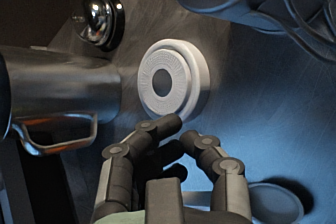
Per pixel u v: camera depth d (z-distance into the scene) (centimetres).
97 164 51.7
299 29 29.1
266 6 22.8
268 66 31.3
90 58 45.2
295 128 29.9
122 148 20.6
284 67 30.2
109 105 45.1
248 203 18.9
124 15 45.1
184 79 35.4
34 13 64.5
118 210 15.9
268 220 31.3
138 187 21.8
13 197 44.6
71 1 72.7
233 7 21.5
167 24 39.9
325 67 27.8
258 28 31.5
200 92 35.0
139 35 43.5
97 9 43.6
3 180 44.7
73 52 54.8
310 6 26.3
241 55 33.2
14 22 60.6
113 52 47.4
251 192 32.5
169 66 36.6
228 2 21.2
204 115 36.8
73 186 52.6
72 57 42.9
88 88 42.0
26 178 49.9
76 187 52.8
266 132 31.8
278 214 31.1
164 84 37.1
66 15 69.9
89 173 53.4
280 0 23.0
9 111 44.7
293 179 30.2
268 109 31.5
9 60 35.6
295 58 29.5
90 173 53.2
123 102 46.5
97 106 43.6
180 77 35.7
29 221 44.6
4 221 45.5
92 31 44.0
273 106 31.2
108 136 49.3
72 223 51.5
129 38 44.9
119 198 16.7
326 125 28.0
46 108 37.9
